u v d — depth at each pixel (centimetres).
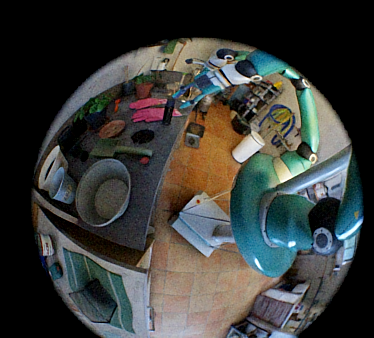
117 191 21.0
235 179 29.9
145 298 13.9
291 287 119.8
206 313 85.4
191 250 106.2
